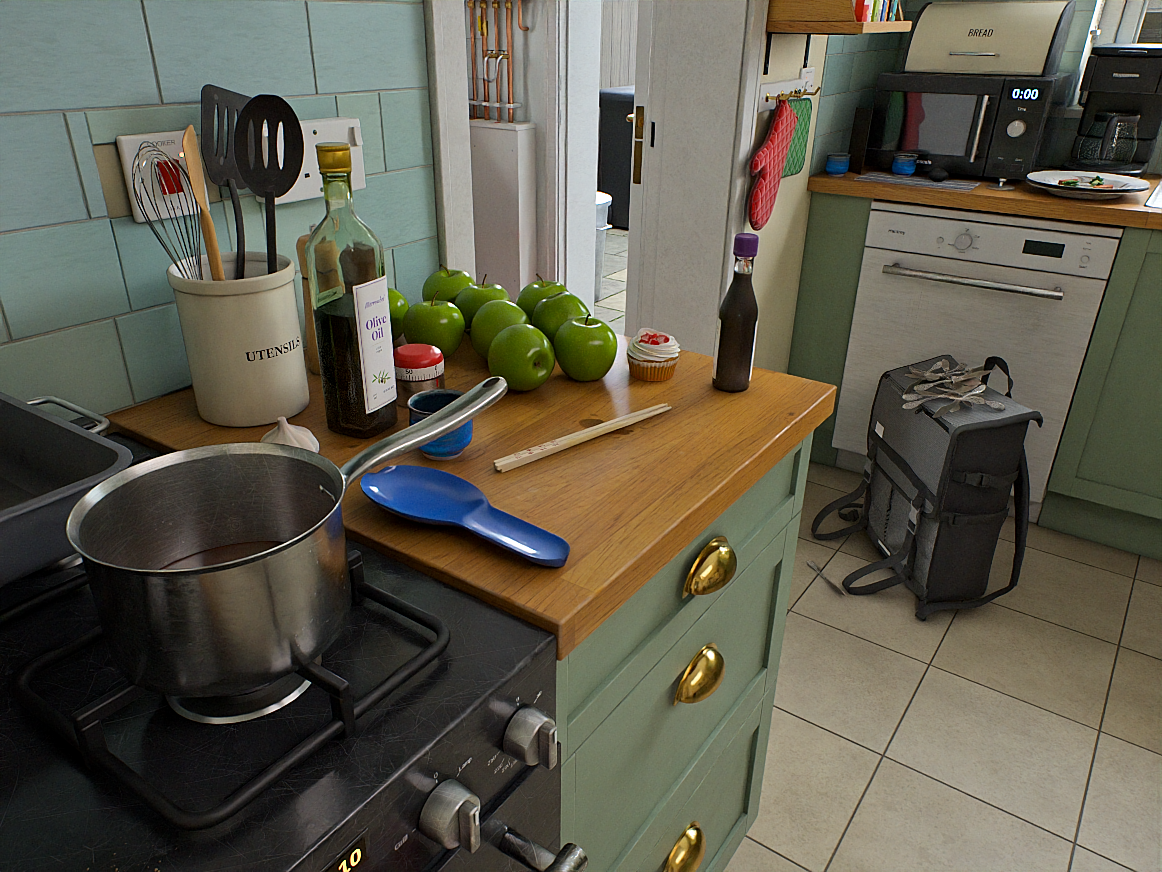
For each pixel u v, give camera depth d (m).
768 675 1.246
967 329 2.382
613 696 0.812
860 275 2.496
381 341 0.893
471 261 1.364
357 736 0.557
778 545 1.118
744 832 1.374
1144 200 2.169
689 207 2.148
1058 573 2.322
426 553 0.727
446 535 0.752
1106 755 1.757
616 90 5.561
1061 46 2.385
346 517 0.777
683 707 1.006
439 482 0.821
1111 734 1.808
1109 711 1.867
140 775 0.528
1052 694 1.909
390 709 0.578
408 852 0.562
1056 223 2.177
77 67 0.847
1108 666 1.995
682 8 1.984
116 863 0.475
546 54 3.495
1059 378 2.296
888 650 2.027
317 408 0.988
